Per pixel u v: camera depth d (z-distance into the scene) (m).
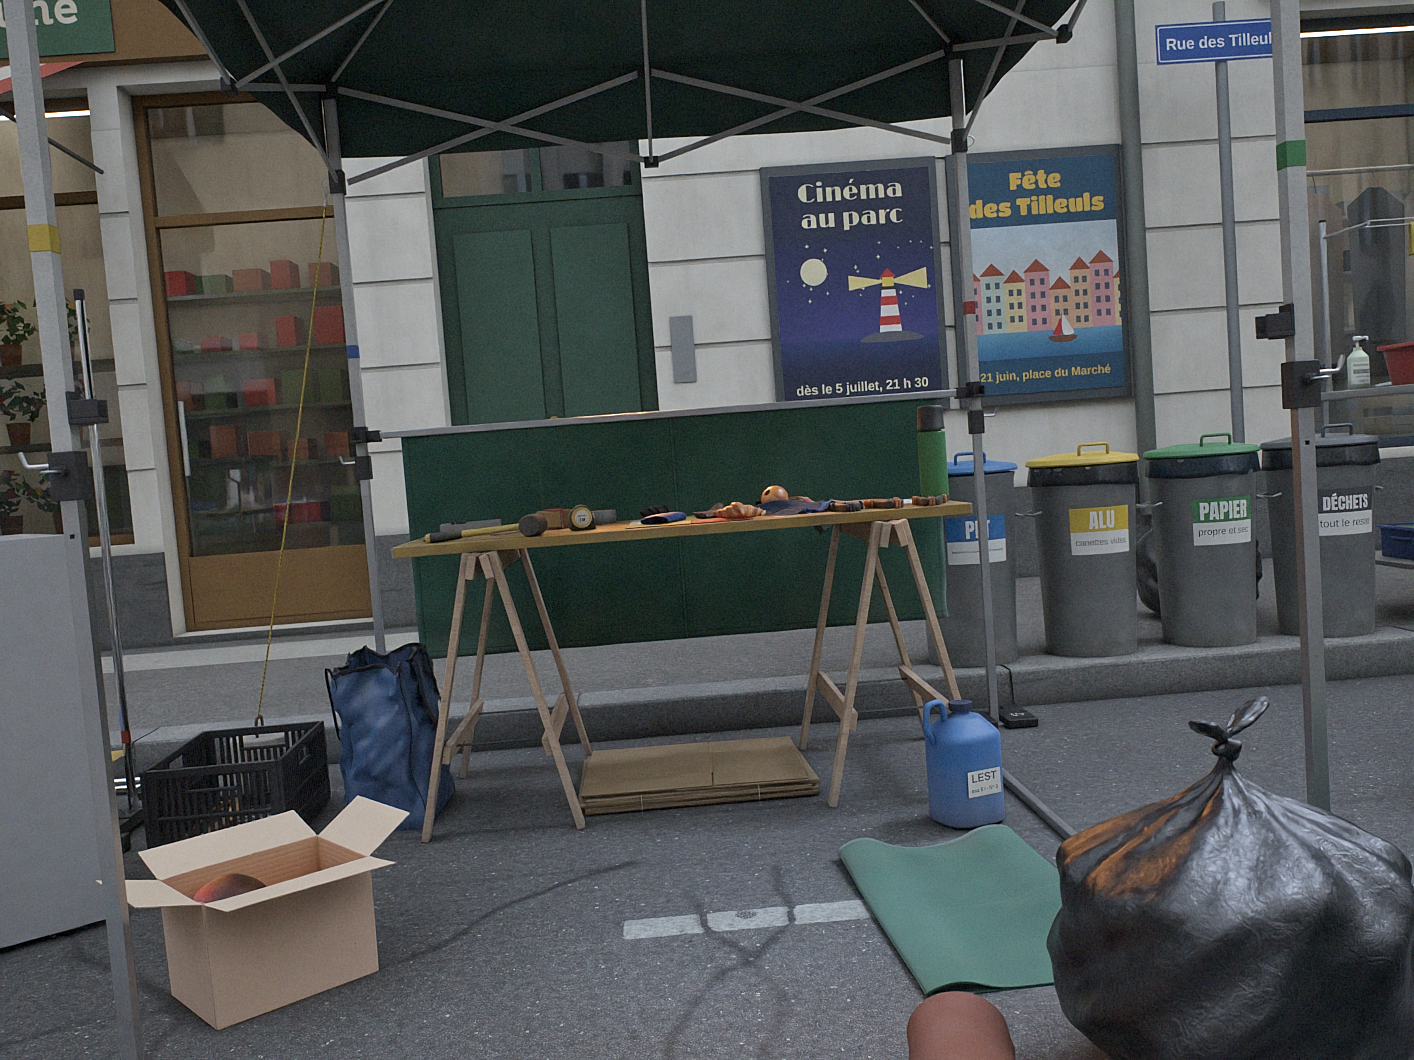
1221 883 1.520
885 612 3.862
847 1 3.614
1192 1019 1.488
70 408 1.832
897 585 3.856
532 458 3.787
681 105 3.771
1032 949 2.150
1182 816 1.642
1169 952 1.507
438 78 3.739
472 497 3.786
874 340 6.544
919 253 6.525
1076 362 6.596
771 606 3.840
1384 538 4.636
